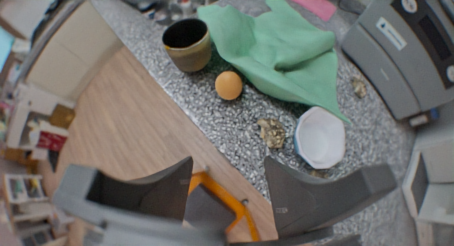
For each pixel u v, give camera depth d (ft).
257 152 0.810
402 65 0.486
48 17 1.383
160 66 0.910
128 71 4.054
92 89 4.030
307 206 0.212
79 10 1.847
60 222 2.648
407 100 0.584
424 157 0.621
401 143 0.784
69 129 3.829
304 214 0.219
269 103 0.851
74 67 3.024
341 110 0.837
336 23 0.977
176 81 0.886
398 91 0.630
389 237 0.653
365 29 0.593
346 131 0.815
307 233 0.215
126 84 3.977
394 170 0.753
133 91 3.924
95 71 4.022
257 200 3.406
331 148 0.711
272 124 0.757
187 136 3.676
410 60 0.403
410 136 0.788
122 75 4.042
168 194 0.292
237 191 3.451
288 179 0.294
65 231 2.971
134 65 4.081
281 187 0.333
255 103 0.852
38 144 2.536
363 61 0.778
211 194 2.595
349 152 0.793
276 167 0.369
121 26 1.018
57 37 1.819
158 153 3.626
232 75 0.689
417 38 0.263
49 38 1.607
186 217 2.387
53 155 3.512
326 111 0.669
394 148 0.781
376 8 0.393
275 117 0.837
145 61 0.923
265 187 0.780
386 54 0.567
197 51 0.676
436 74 0.246
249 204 3.396
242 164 0.802
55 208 2.740
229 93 0.737
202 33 0.767
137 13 1.038
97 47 3.302
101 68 4.159
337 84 0.867
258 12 0.980
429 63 0.267
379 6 0.364
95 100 3.948
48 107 2.759
